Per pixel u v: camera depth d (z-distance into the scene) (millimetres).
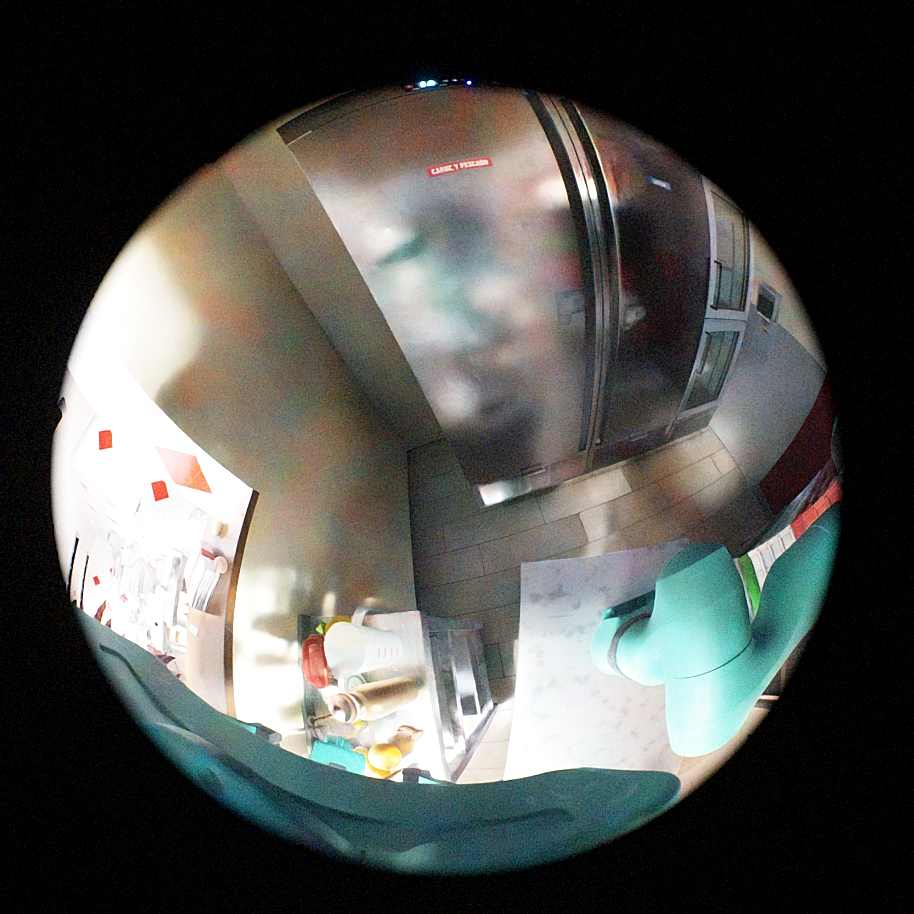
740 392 742
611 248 402
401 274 470
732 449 971
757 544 363
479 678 855
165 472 421
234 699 234
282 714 326
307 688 437
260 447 632
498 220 365
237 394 555
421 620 511
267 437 671
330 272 906
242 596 421
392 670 452
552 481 1343
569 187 267
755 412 643
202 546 460
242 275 519
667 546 420
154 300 171
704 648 88
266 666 381
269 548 570
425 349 659
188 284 277
